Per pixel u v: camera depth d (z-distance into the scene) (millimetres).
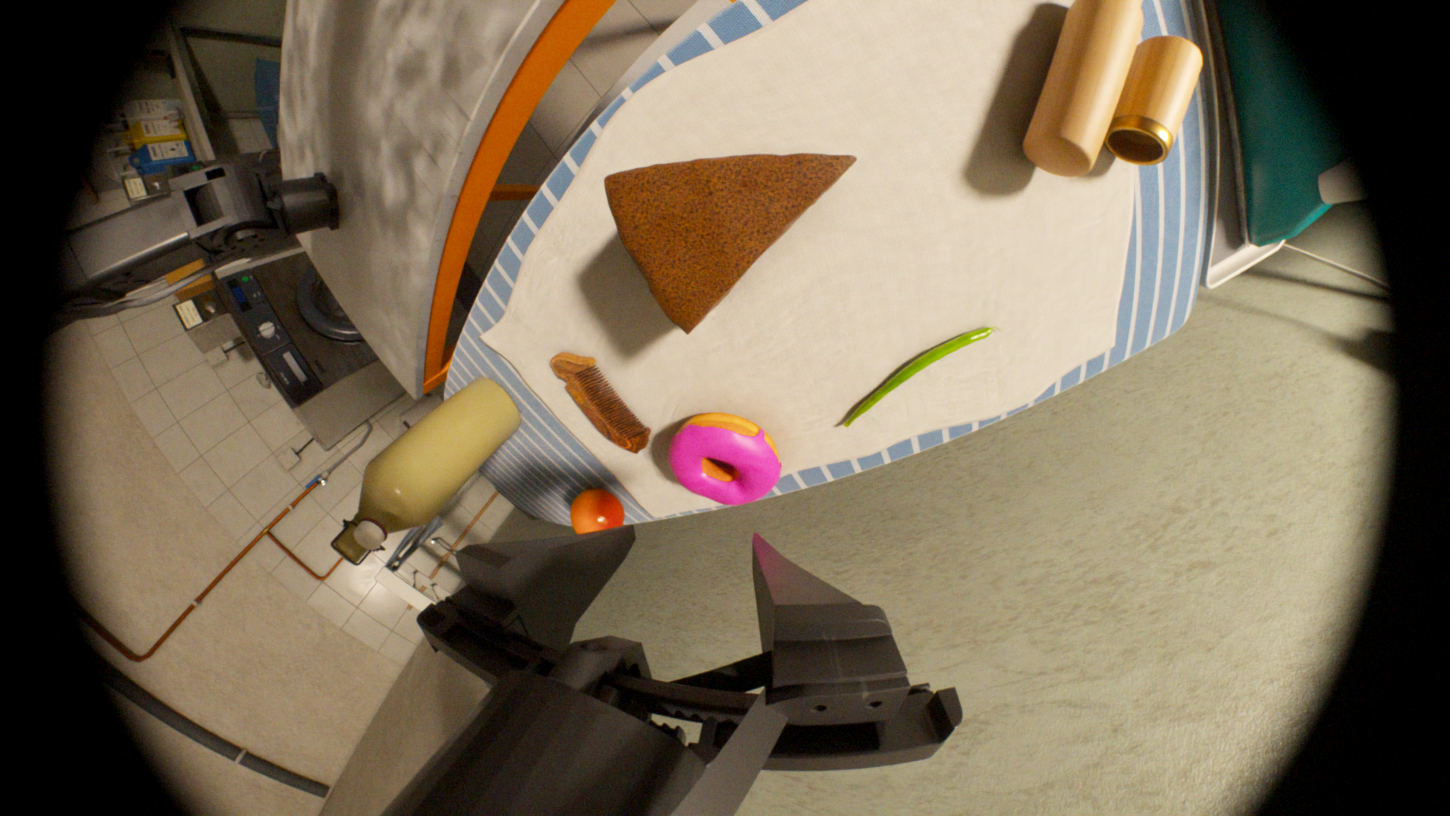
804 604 56
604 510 315
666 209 96
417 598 341
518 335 232
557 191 153
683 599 374
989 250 122
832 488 391
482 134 111
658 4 442
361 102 74
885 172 117
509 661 55
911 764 100
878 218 133
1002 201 104
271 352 325
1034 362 150
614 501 335
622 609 414
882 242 140
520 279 197
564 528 809
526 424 315
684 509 343
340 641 426
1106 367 128
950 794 67
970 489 255
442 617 61
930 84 81
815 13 71
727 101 111
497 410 270
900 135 103
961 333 157
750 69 97
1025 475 216
